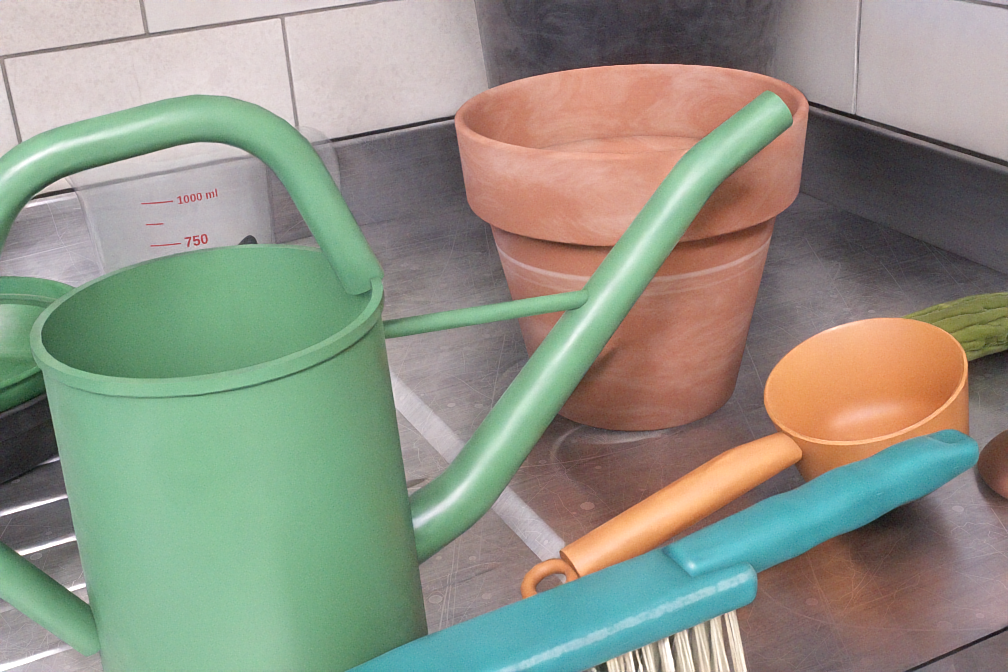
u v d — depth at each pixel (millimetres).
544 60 836
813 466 595
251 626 460
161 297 531
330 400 448
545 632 445
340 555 468
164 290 531
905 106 918
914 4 886
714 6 810
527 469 666
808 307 828
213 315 544
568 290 650
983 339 718
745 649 524
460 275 918
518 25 837
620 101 759
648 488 641
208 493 438
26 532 654
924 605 543
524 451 548
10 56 880
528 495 642
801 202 1012
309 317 540
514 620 453
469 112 694
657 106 757
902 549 580
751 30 837
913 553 577
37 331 465
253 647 464
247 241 689
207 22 929
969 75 857
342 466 459
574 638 443
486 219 655
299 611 464
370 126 1014
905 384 644
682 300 645
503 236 668
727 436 683
